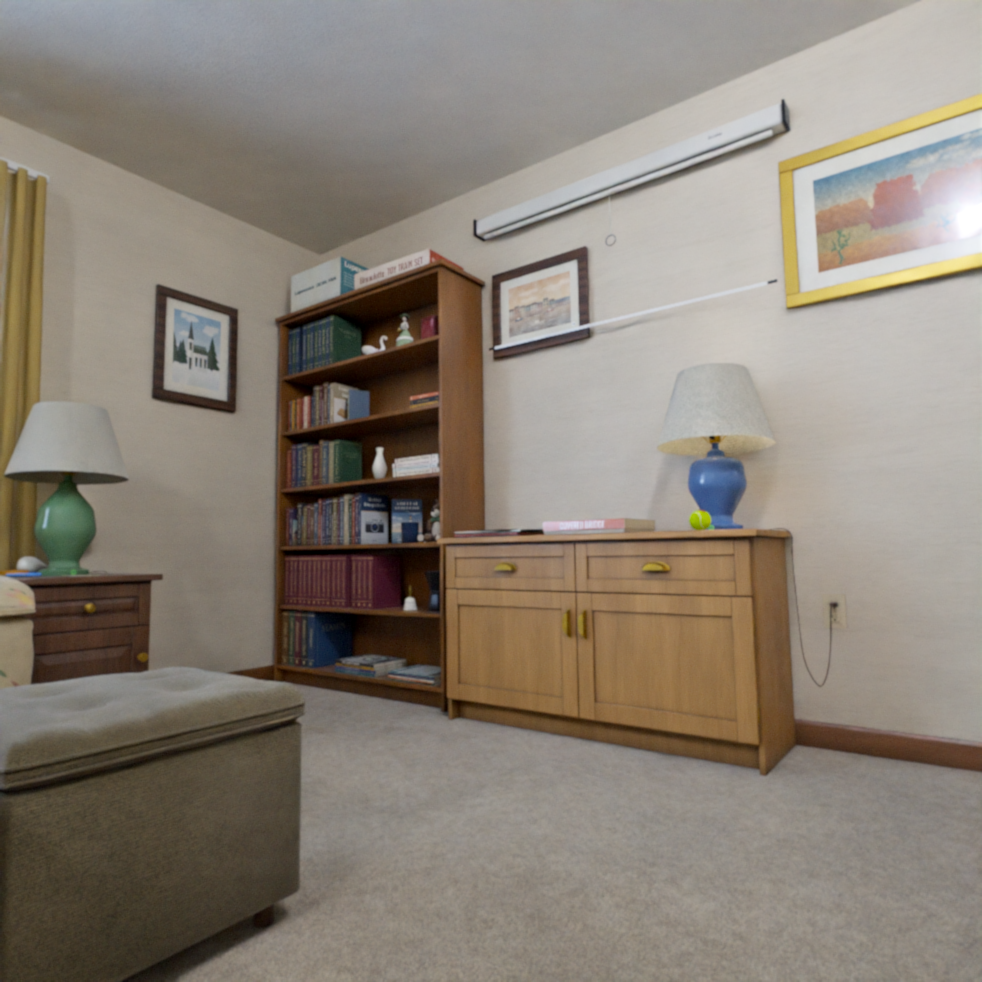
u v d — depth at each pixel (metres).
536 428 2.972
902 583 2.107
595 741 2.322
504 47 2.362
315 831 1.597
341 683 3.229
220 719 1.104
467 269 3.277
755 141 2.427
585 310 2.822
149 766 1.011
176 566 3.148
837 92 2.319
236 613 3.381
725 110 2.553
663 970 1.051
